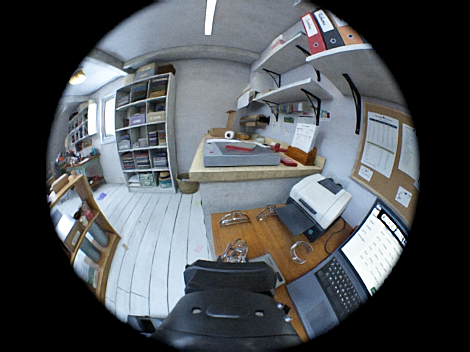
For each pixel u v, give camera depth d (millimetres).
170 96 1030
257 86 810
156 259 583
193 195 1572
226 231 300
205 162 332
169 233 896
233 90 1385
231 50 790
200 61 1034
